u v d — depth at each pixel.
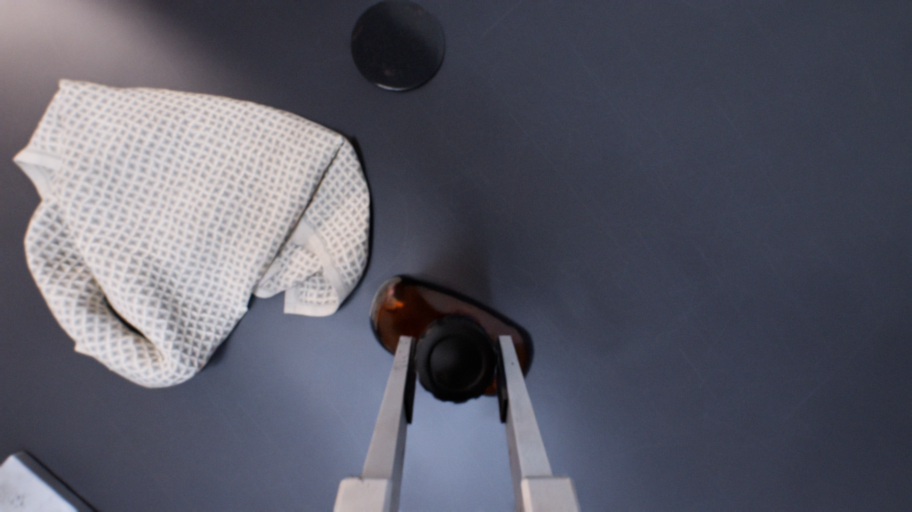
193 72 0.349
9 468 0.322
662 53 0.360
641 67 0.359
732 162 0.358
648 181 0.356
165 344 0.292
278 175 0.326
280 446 0.340
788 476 0.350
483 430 0.345
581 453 0.346
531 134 0.355
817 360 0.354
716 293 0.354
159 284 0.304
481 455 0.344
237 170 0.323
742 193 0.358
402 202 0.350
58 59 0.347
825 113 0.362
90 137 0.299
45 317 0.339
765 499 0.349
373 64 0.345
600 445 0.347
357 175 0.337
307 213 0.343
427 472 0.342
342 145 0.327
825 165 0.360
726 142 0.359
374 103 0.352
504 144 0.354
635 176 0.356
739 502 0.348
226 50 0.351
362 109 0.352
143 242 0.308
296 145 0.323
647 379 0.350
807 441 0.351
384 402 0.131
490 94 0.355
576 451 0.346
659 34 0.361
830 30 0.365
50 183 0.338
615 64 0.359
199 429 0.339
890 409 0.354
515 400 0.131
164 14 0.350
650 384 0.350
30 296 0.339
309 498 0.339
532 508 0.097
